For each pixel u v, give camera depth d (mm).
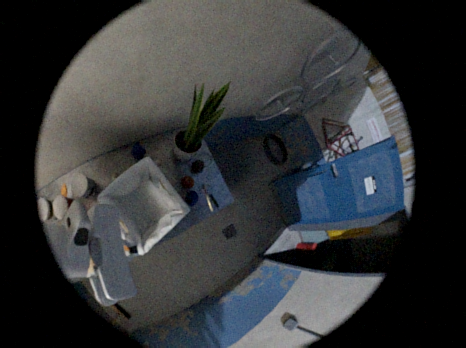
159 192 561
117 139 480
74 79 110
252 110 1014
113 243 162
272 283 1010
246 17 192
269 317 594
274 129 2335
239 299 961
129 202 487
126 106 352
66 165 305
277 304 705
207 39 255
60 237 56
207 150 789
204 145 788
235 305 887
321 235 1841
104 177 458
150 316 728
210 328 627
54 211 194
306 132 2142
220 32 239
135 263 956
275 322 516
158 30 158
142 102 389
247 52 365
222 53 338
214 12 158
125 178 371
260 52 378
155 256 1099
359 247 1162
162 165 633
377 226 888
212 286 1258
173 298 985
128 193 460
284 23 218
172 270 1128
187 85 440
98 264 113
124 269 151
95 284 80
